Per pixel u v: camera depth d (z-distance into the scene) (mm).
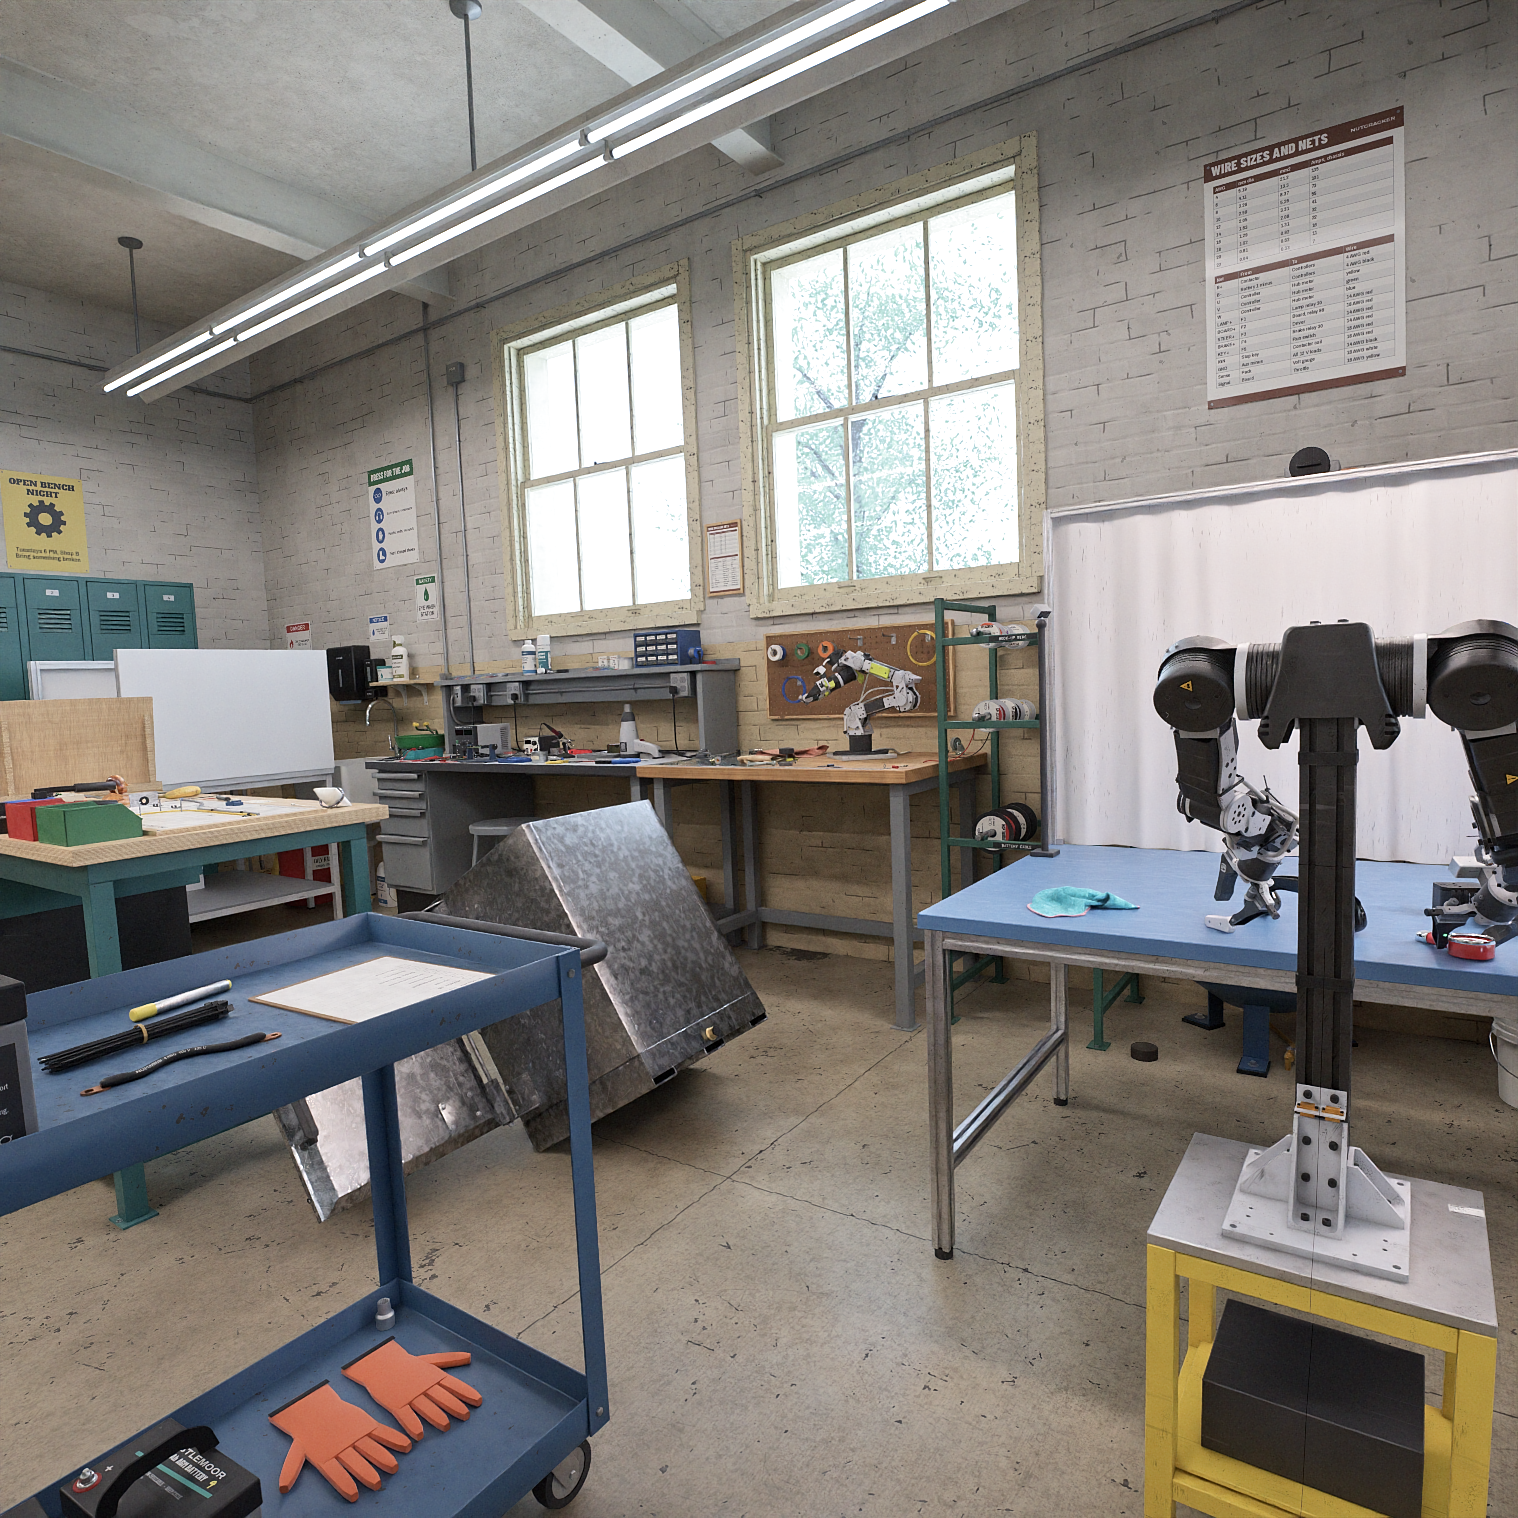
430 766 4478
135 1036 1115
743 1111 2657
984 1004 3446
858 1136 2479
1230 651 1245
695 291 4275
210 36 3421
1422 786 2111
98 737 3444
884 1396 1559
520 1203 2214
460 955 1447
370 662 5770
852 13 2458
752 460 4179
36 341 5394
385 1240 1618
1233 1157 1372
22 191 4364
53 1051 1110
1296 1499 1151
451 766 4389
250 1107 934
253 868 6510
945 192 3609
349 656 5829
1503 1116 2402
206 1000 1289
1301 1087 1207
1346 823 1154
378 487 5717
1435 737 2092
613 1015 2265
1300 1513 1135
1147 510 2395
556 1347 1712
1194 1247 1166
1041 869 2252
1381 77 2784
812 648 4070
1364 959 1454
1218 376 3114
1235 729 1297
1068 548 2513
